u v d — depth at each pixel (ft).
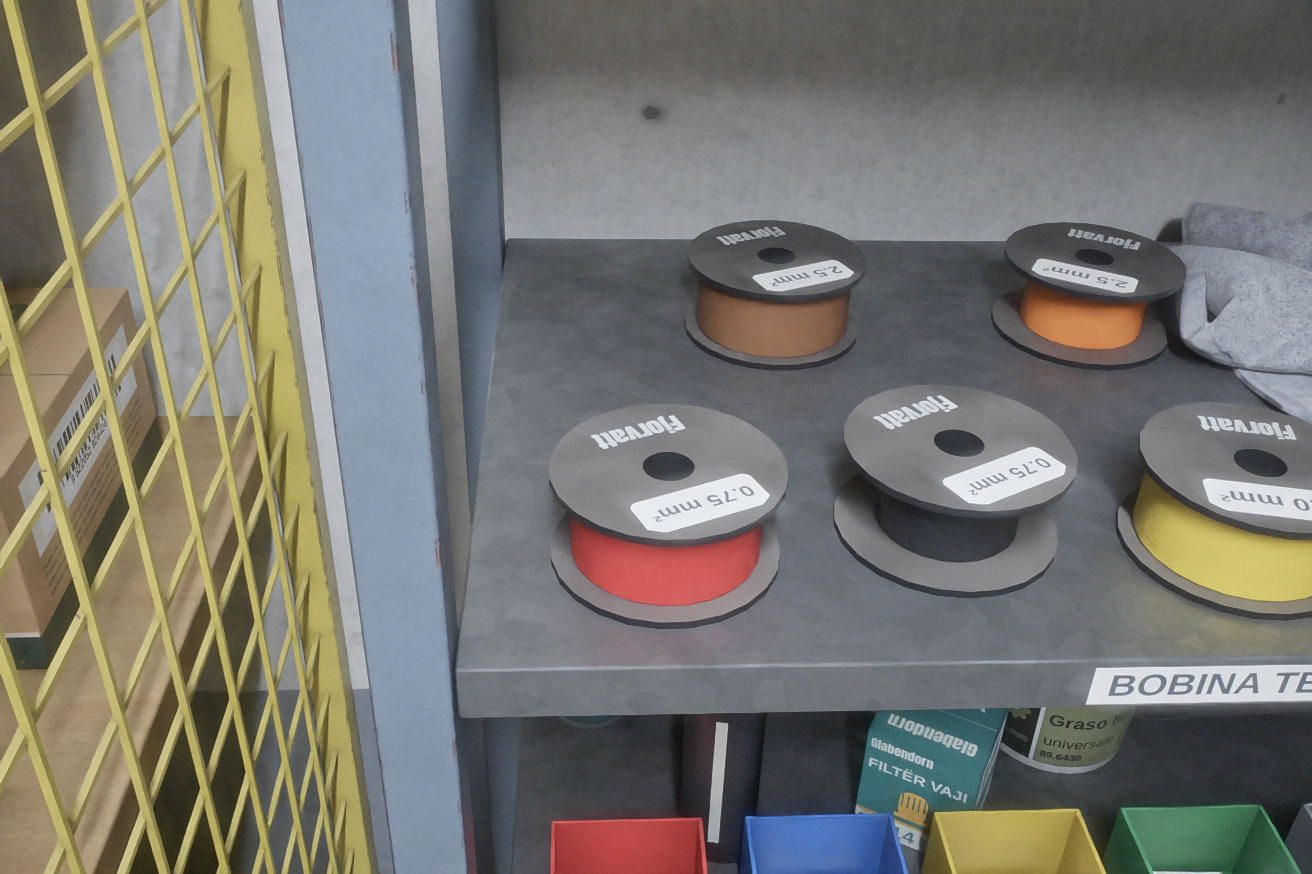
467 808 1.961
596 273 2.802
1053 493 1.849
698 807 2.937
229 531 2.791
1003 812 2.911
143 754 2.244
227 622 3.575
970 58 2.800
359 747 3.836
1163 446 1.967
